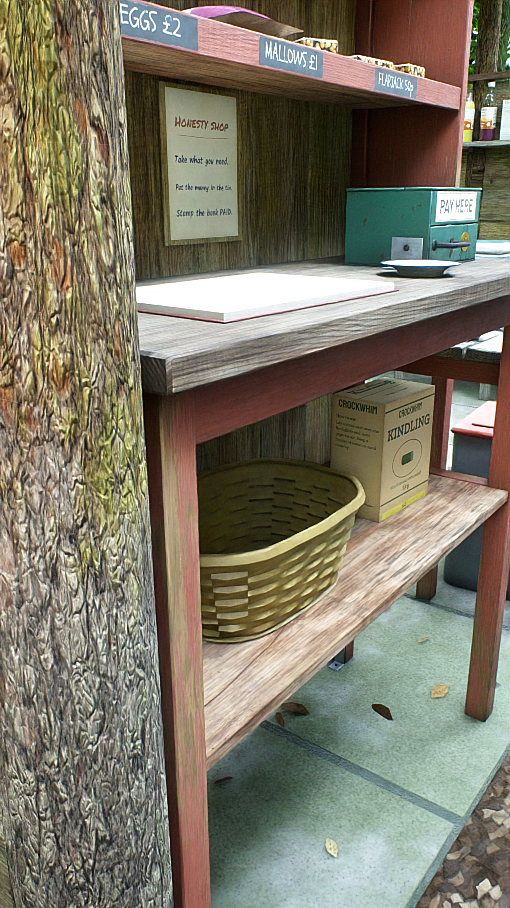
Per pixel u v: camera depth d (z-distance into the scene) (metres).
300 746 1.437
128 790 0.539
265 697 0.789
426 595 1.946
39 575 0.466
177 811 0.681
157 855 0.585
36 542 0.459
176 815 0.684
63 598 0.473
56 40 0.381
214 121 1.041
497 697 1.571
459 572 1.996
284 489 1.105
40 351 0.424
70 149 0.399
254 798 1.311
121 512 0.479
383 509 1.210
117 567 0.486
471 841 1.225
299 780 1.351
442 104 1.175
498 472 1.340
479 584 1.423
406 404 1.195
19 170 0.392
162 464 0.573
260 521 1.114
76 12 0.385
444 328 0.968
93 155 0.409
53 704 0.496
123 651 0.506
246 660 0.852
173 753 0.662
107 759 0.521
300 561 0.890
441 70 1.229
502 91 3.894
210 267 1.102
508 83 3.869
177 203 1.013
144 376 0.531
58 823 0.527
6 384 0.427
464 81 1.217
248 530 1.111
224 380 0.571
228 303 0.690
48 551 0.462
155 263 1.011
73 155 0.400
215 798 1.311
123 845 0.548
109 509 0.471
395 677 1.639
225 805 1.296
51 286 0.415
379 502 1.197
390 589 1.005
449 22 1.203
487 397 3.838
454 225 1.148
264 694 0.794
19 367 0.425
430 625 1.836
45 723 0.500
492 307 1.095
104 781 0.526
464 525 1.199
